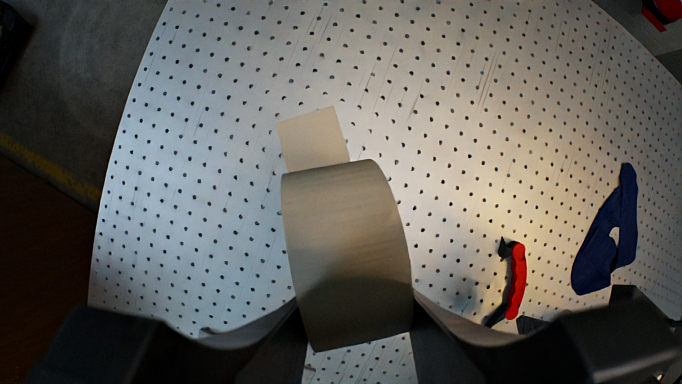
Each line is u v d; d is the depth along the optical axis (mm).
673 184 440
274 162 402
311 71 389
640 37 696
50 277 593
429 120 404
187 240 409
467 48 393
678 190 443
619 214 425
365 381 450
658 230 450
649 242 452
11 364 336
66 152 1053
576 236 438
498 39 393
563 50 398
